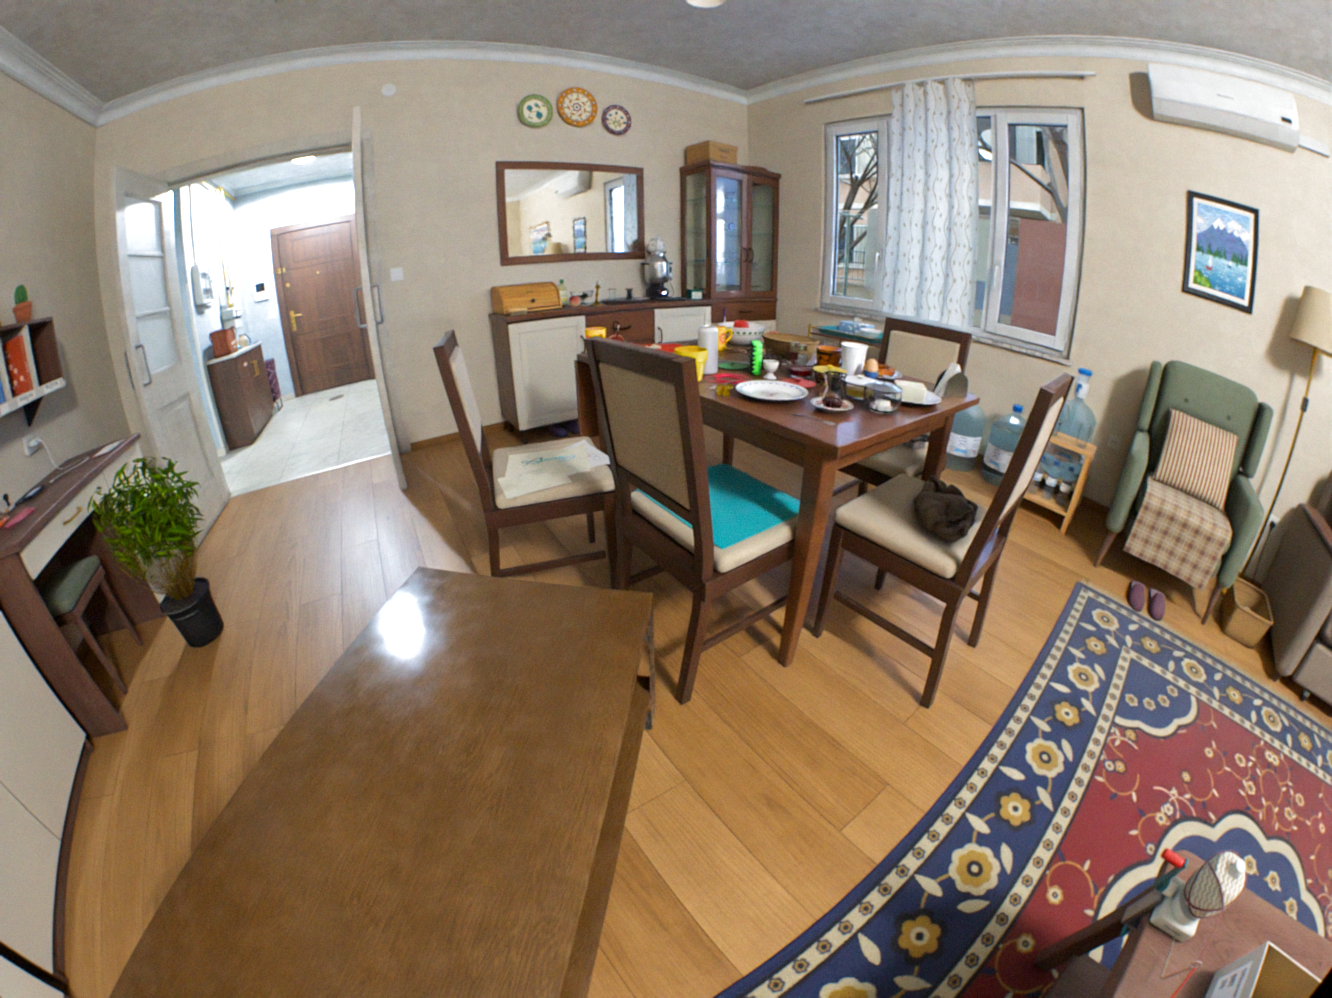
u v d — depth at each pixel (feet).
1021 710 3.457
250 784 1.622
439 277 8.952
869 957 1.850
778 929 2.159
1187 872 0.764
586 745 2.173
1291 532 2.876
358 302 16.395
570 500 4.750
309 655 4.311
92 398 4.534
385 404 7.408
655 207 11.034
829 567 4.360
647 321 10.482
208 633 4.138
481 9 5.552
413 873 1.443
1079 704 3.311
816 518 3.599
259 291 13.765
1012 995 1.244
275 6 3.363
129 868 1.421
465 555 6.271
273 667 4.052
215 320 10.380
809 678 4.253
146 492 3.434
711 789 3.243
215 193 9.670
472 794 1.864
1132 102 3.653
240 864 1.205
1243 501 3.191
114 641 3.703
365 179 7.214
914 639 3.775
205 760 2.764
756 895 2.411
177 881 0.955
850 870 2.483
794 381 4.586
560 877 1.525
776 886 2.457
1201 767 2.043
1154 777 2.252
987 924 1.807
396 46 6.087
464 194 8.509
